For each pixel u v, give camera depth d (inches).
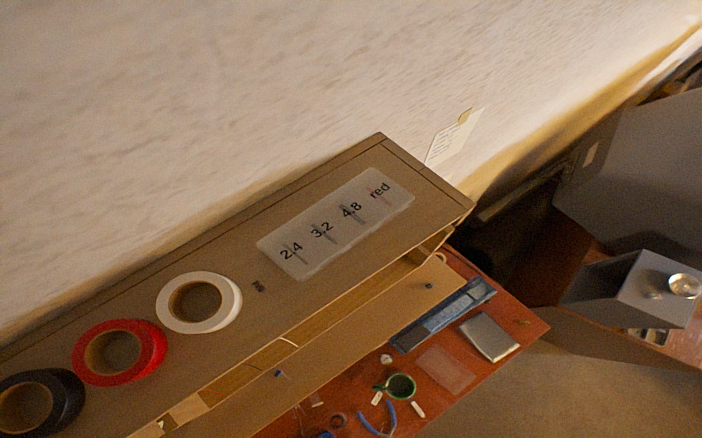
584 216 45.37
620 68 33.41
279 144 11.19
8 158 6.50
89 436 10.76
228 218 13.30
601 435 66.59
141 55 6.35
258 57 7.89
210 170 10.26
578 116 43.43
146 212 10.16
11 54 5.23
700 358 42.36
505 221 81.97
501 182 54.18
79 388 11.02
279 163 12.14
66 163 7.30
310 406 38.86
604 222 43.42
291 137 11.25
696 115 35.97
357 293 25.67
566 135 52.34
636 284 34.71
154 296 12.24
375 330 25.22
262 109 9.38
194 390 11.18
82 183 7.96
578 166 45.65
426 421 38.24
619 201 39.27
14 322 10.89
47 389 10.56
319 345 24.90
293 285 12.33
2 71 5.34
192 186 10.39
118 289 12.34
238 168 10.98
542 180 77.16
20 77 5.54
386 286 25.83
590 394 69.06
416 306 25.78
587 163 43.00
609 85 37.74
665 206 35.24
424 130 17.44
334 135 12.73
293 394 23.81
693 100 36.93
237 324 11.89
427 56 11.93
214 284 11.63
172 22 6.18
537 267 61.86
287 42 8.01
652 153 36.12
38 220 8.11
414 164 13.98
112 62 6.16
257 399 23.72
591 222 45.23
